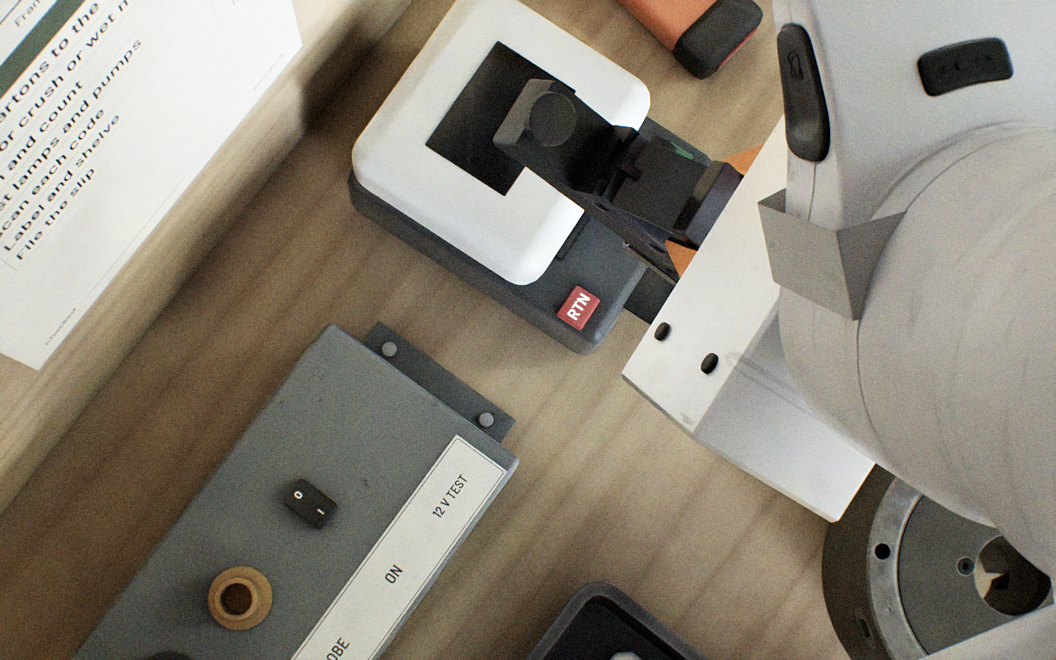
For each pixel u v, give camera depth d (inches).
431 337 31.83
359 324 31.73
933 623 27.48
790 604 31.57
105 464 30.67
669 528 31.61
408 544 28.51
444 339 31.85
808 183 12.32
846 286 11.20
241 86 26.07
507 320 32.06
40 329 24.86
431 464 28.84
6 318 23.06
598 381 32.02
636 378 16.43
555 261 29.74
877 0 11.79
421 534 28.57
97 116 21.06
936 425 10.52
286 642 27.97
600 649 30.89
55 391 28.03
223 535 28.21
